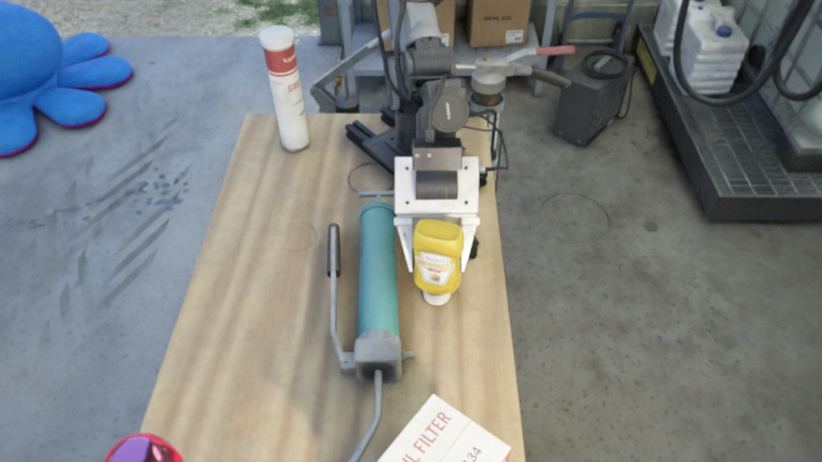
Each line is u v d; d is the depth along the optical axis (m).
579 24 3.140
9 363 1.946
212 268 1.007
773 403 1.816
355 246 1.036
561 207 2.393
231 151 2.657
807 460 1.698
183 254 2.253
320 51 3.213
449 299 0.957
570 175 2.520
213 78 3.051
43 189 2.507
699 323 2.014
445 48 0.899
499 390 0.848
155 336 2.009
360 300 0.902
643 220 2.339
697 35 2.493
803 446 1.726
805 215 2.267
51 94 2.832
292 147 1.201
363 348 0.825
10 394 1.872
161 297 2.118
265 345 0.904
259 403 0.840
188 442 0.803
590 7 3.074
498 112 1.344
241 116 2.831
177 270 2.201
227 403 0.841
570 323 2.021
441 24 2.831
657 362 1.916
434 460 0.630
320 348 0.899
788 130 2.279
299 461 0.784
